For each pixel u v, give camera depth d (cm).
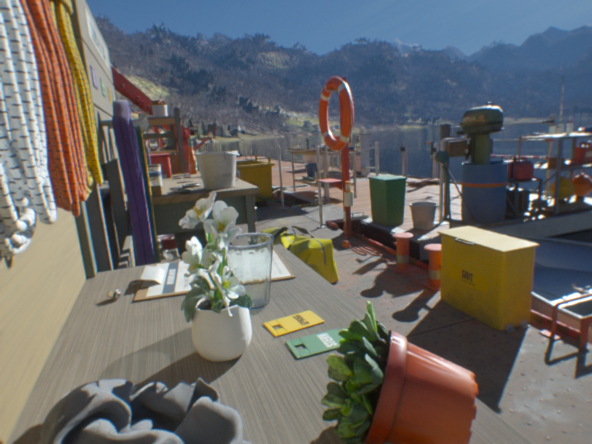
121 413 37.7
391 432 33.5
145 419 39.7
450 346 203.6
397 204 460.7
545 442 139.4
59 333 64.4
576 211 479.6
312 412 42.8
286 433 40.0
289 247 300.8
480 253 219.9
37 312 55.6
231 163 198.5
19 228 33.1
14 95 31.7
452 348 201.7
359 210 566.5
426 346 205.0
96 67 111.4
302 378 48.9
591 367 179.3
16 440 41.4
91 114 71.9
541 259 385.6
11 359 45.0
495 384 171.7
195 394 41.8
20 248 35.9
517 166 454.7
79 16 91.5
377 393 41.7
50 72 48.5
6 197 30.8
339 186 414.1
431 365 34.9
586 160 495.7
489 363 187.1
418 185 757.5
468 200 446.2
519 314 217.0
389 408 32.6
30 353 50.9
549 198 528.4
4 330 44.2
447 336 213.5
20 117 32.3
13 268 49.3
